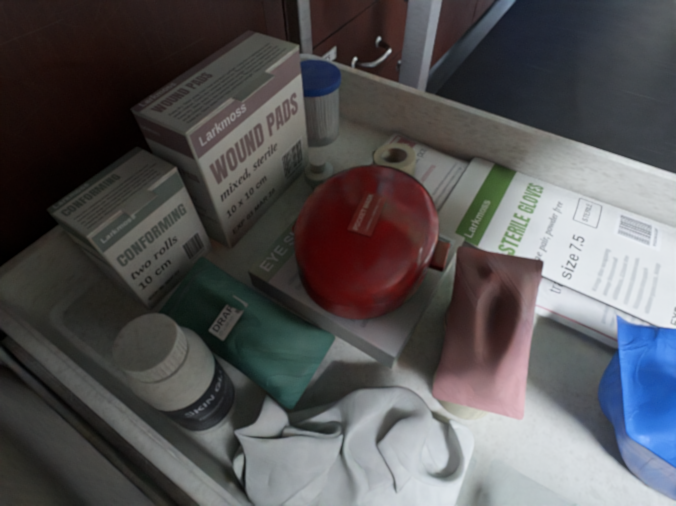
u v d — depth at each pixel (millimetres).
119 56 388
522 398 258
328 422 274
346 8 677
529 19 1037
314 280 302
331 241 308
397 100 484
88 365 304
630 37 975
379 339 321
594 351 342
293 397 301
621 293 353
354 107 527
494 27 1014
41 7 318
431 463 271
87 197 299
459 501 278
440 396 270
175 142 310
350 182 346
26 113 342
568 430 305
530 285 266
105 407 259
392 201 332
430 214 327
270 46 364
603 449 297
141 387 227
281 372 299
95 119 395
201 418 272
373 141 511
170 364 217
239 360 300
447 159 469
